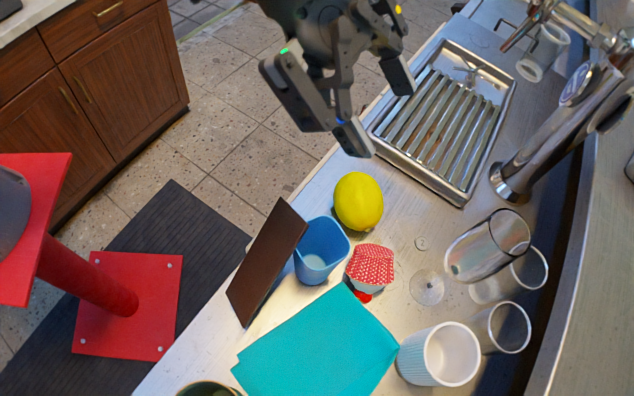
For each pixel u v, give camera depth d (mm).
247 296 416
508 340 462
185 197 1504
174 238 1405
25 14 734
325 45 206
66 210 1288
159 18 1172
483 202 578
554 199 604
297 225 388
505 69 793
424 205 561
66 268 759
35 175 588
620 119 358
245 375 399
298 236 382
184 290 1306
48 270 698
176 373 398
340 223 528
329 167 576
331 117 215
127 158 1534
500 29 958
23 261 504
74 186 1268
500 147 650
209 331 430
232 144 1673
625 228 369
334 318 448
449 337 404
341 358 424
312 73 231
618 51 315
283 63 185
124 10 1018
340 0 210
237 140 1687
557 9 342
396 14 251
